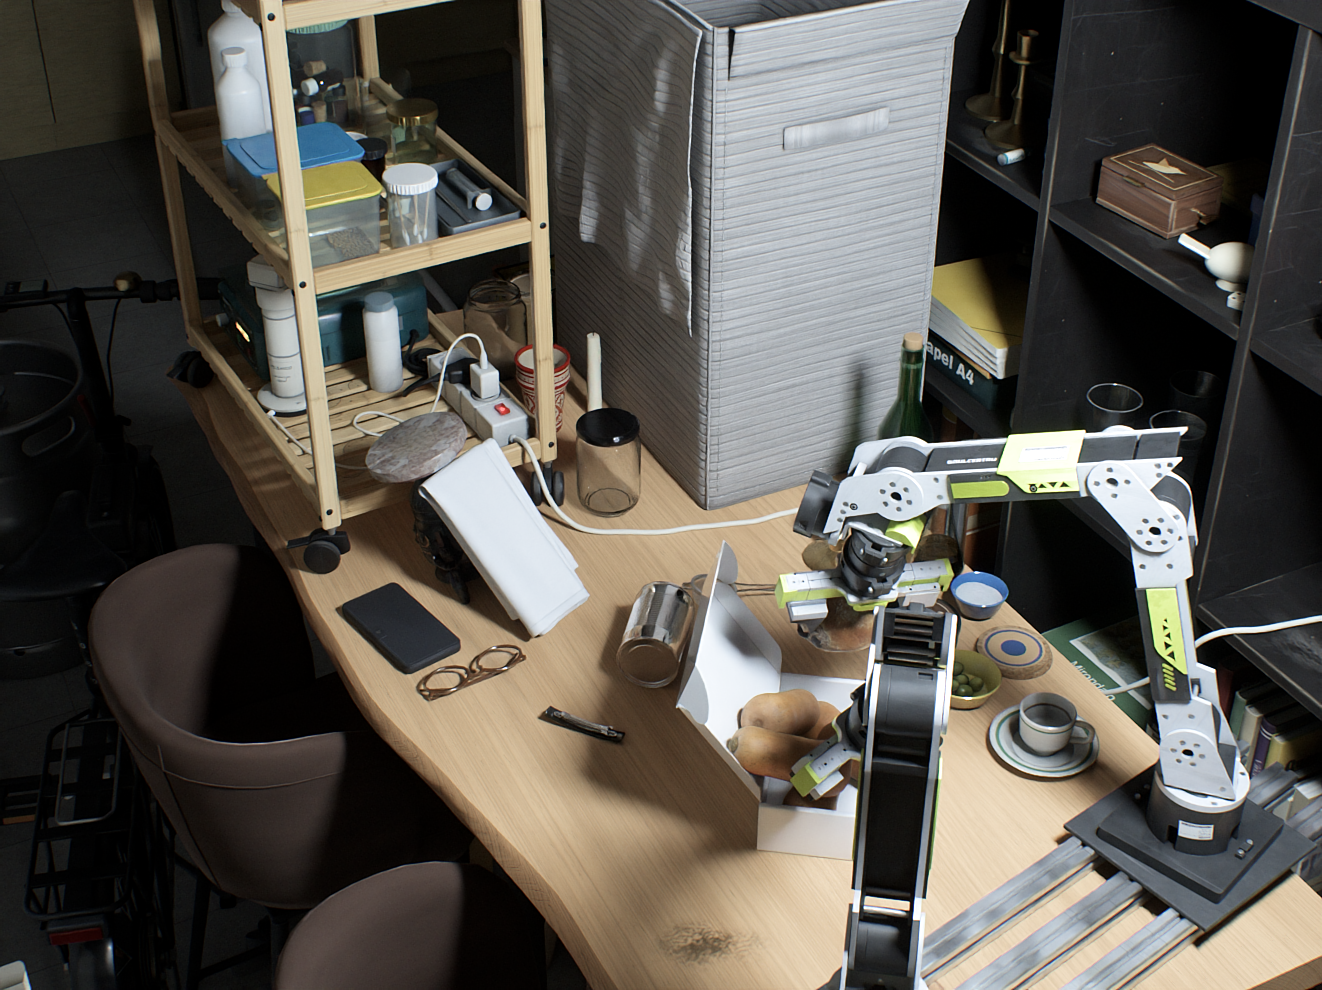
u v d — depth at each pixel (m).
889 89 2.265
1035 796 2.020
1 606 3.689
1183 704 1.803
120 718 2.222
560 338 2.816
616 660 2.156
